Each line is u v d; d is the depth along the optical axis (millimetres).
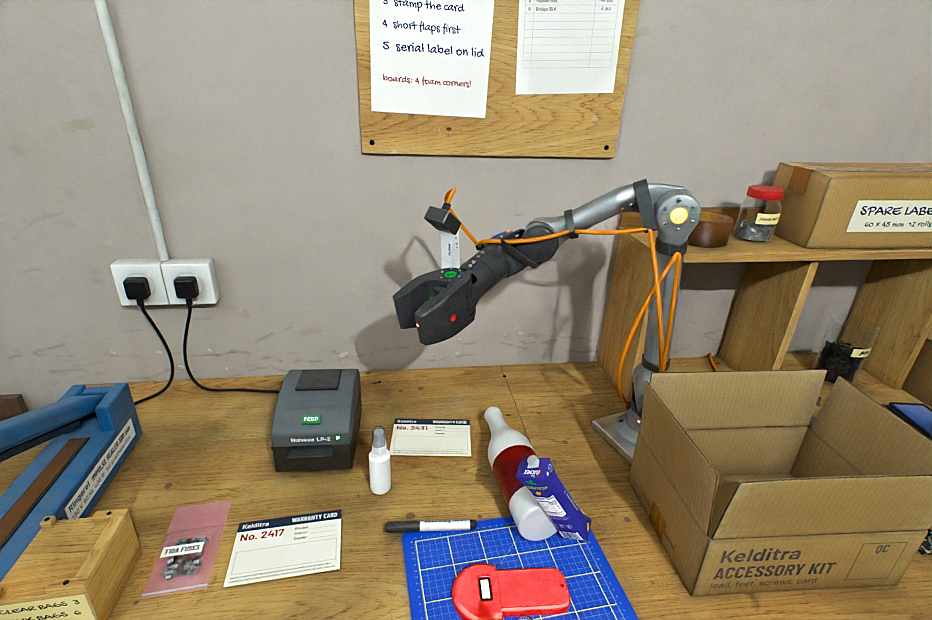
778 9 1018
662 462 804
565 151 1066
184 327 1124
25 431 716
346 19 918
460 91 985
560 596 708
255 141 982
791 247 1056
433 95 981
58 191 973
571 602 717
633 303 1106
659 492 818
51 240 1009
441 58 956
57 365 1120
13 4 848
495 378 1219
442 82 974
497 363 1285
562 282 1211
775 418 906
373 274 1133
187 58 910
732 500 645
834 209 1017
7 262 1015
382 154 1025
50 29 868
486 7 931
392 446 986
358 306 1161
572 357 1310
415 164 1043
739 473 955
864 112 1137
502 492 850
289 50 926
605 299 1249
